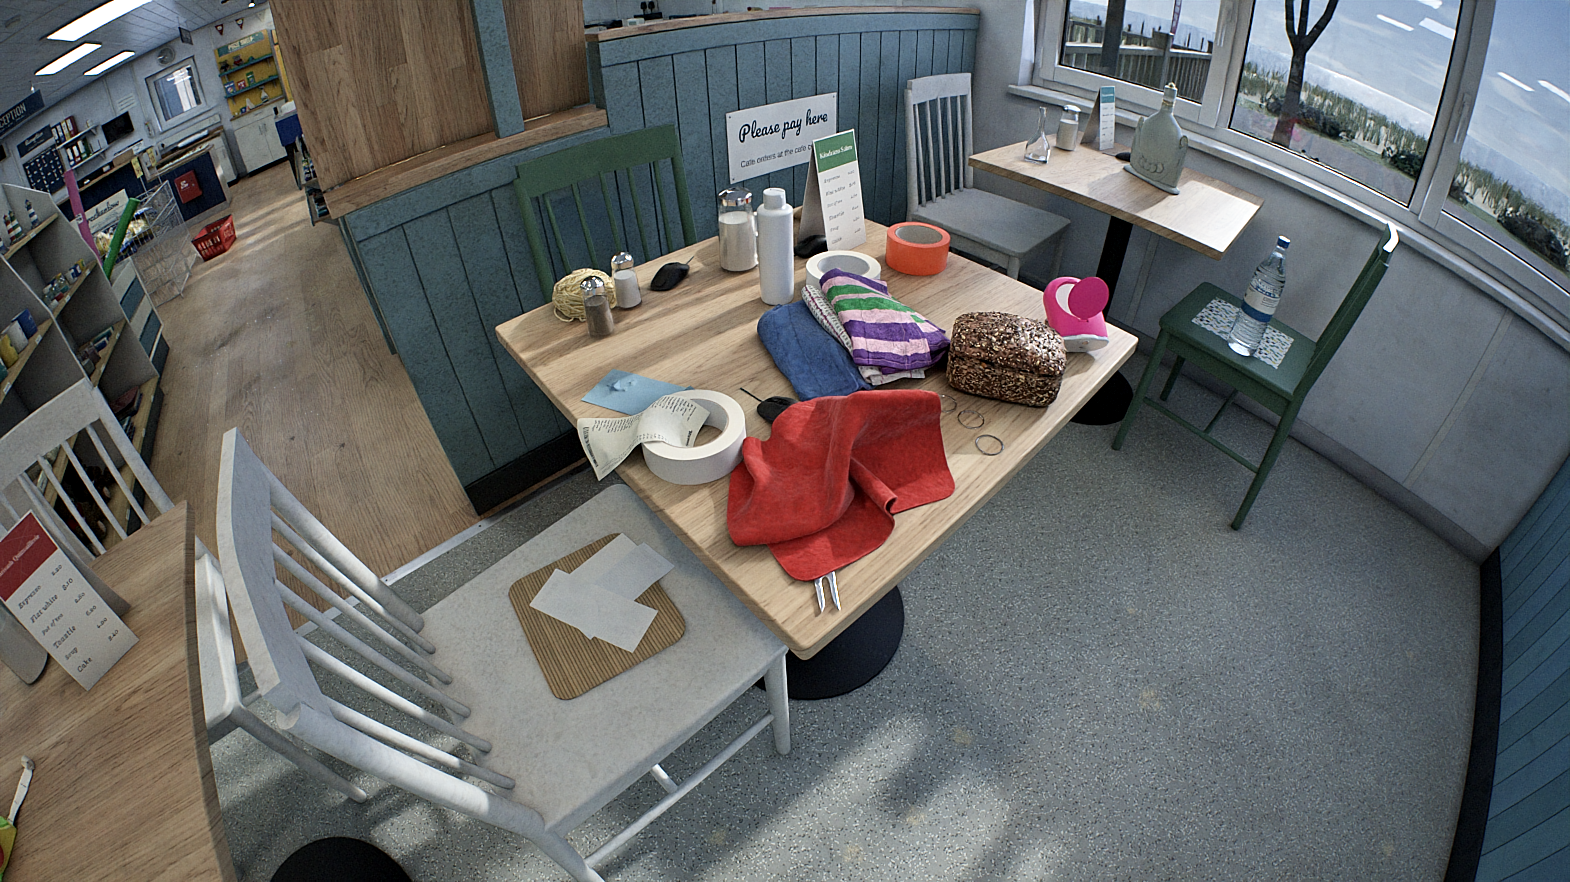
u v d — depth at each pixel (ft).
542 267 4.030
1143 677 3.730
